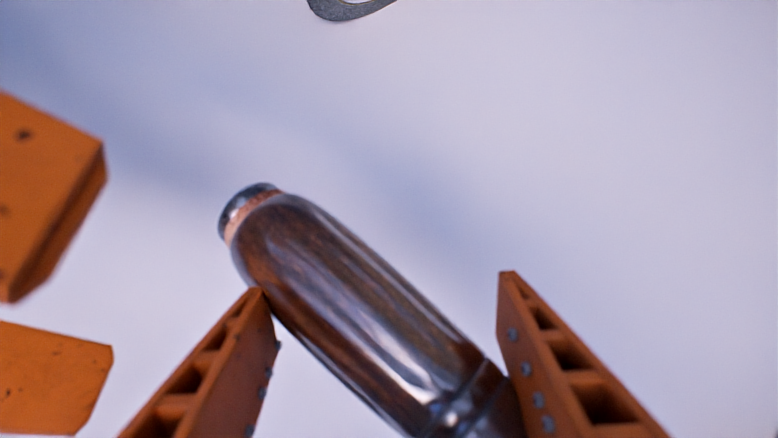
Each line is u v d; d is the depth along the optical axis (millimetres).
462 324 355
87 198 50
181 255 342
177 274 343
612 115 354
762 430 370
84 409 102
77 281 339
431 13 345
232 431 85
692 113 358
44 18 332
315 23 341
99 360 108
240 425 89
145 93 337
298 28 341
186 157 340
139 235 340
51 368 103
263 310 108
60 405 100
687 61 356
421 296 108
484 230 353
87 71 334
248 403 94
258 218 111
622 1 352
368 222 348
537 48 350
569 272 357
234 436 86
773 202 363
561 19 350
